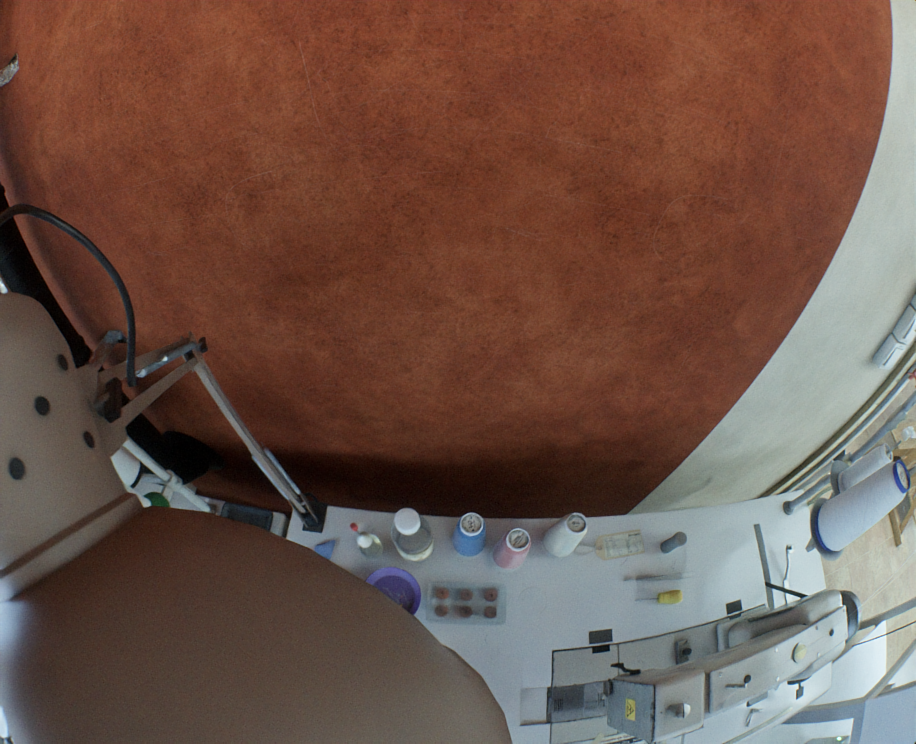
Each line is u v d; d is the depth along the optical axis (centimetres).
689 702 23.8
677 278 39.3
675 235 35.0
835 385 51.6
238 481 101.0
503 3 19.5
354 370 56.0
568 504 95.3
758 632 35.4
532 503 94.8
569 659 46.3
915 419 145.9
